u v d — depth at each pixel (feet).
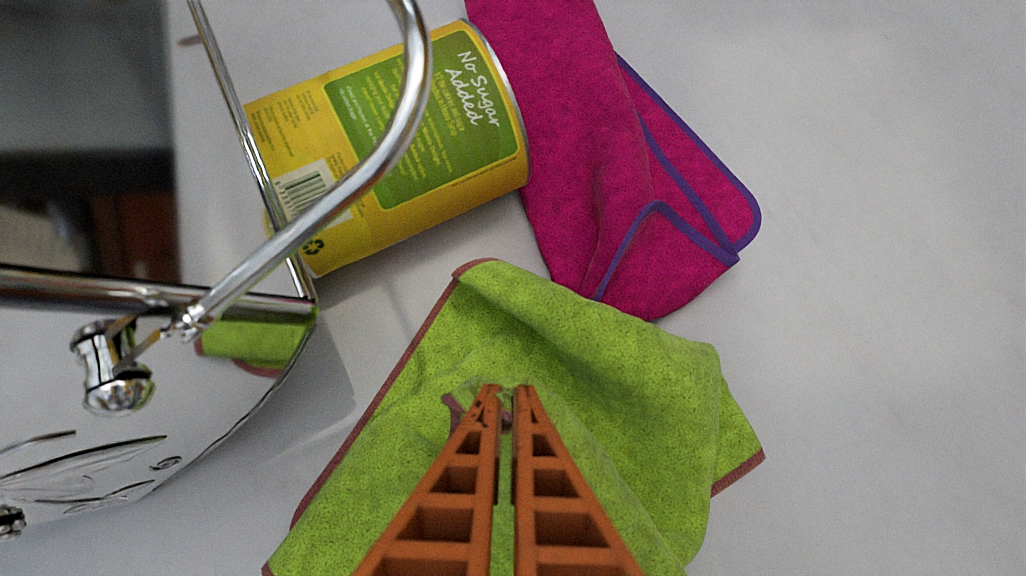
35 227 0.339
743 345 0.846
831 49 1.032
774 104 0.991
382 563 0.312
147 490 0.738
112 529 0.760
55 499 0.616
